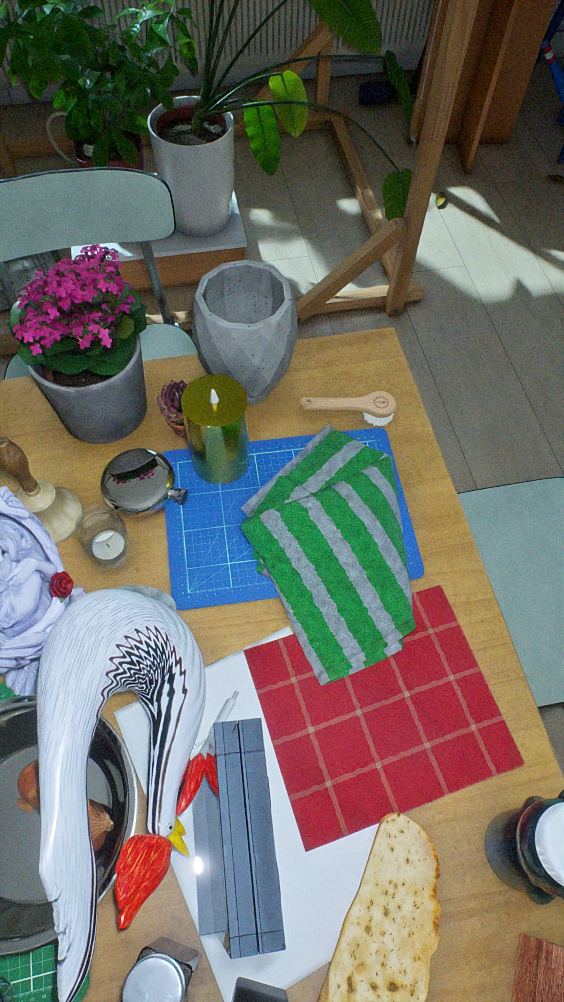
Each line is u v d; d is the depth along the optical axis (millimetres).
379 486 783
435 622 750
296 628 735
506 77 2233
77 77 1600
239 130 2400
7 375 1264
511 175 2354
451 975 590
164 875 567
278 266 2098
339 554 740
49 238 1132
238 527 800
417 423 886
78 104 1662
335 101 2550
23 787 610
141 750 676
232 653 728
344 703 703
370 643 727
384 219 2221
